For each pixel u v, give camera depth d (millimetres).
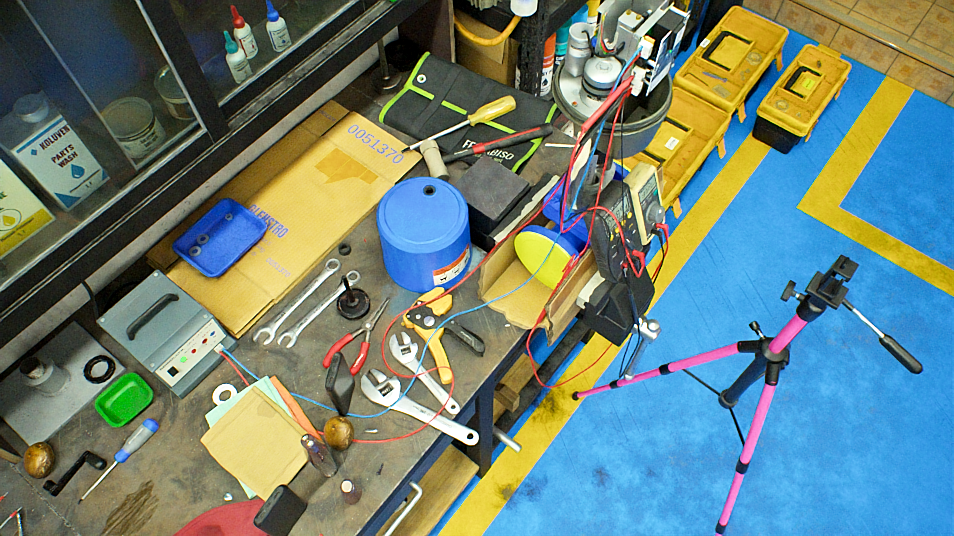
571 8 1799
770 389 1458
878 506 2050
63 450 1278
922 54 2766
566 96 1067
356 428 1305
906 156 2693
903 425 2171
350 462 1274
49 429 1287
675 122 2460
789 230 2519
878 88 2864
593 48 1065
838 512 2040
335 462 1274
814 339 2310
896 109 2809
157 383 1343
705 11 3078
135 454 1276
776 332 2321
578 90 1067
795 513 2038
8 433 1292
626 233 1280
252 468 1241
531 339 1562
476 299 1440
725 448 2129
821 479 2086
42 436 1280
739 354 2281
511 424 1995
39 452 1231
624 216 1266
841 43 2926
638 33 936
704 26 2844
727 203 2574
